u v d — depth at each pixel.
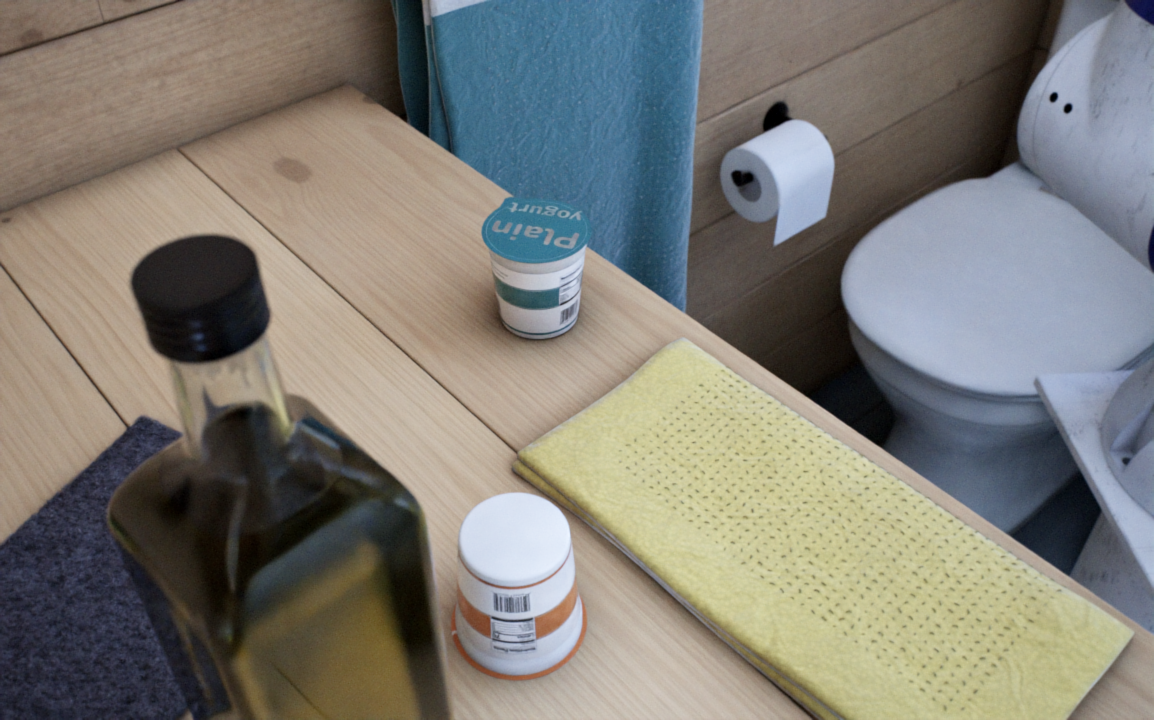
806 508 0.601
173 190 0.851
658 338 0.720
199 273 0.275
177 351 0.274
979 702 0.513
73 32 0.802
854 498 0.605
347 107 0.943
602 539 0.599
